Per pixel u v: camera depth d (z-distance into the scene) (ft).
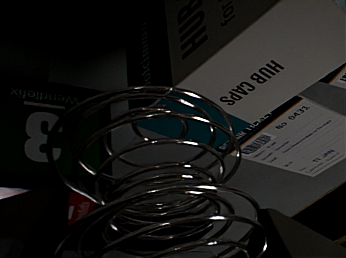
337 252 0.323
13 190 0.809
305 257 0.278
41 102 0.893
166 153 1.296
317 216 10.936
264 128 1.276
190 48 0.592
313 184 1.759
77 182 0.313
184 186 0.251
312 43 0.578
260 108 0.687
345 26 0.562
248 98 0.657
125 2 0.751
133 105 0.652
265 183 1.647
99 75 0.944
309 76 0.641
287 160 1.497
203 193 0.280
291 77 0.634
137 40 0.692
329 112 1.275
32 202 0.280
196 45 0.585
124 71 0.950
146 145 0.288
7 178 0.791
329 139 1.427
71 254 1.383
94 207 0.946
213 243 0.261
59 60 0.882
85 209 0.946
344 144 1.483
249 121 0.714
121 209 0.276
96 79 0.953
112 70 0.939
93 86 0.971
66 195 0.309
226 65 0.580
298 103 1.198
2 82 0.869
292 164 1.534
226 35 0.548
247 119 0.707
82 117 0.305
